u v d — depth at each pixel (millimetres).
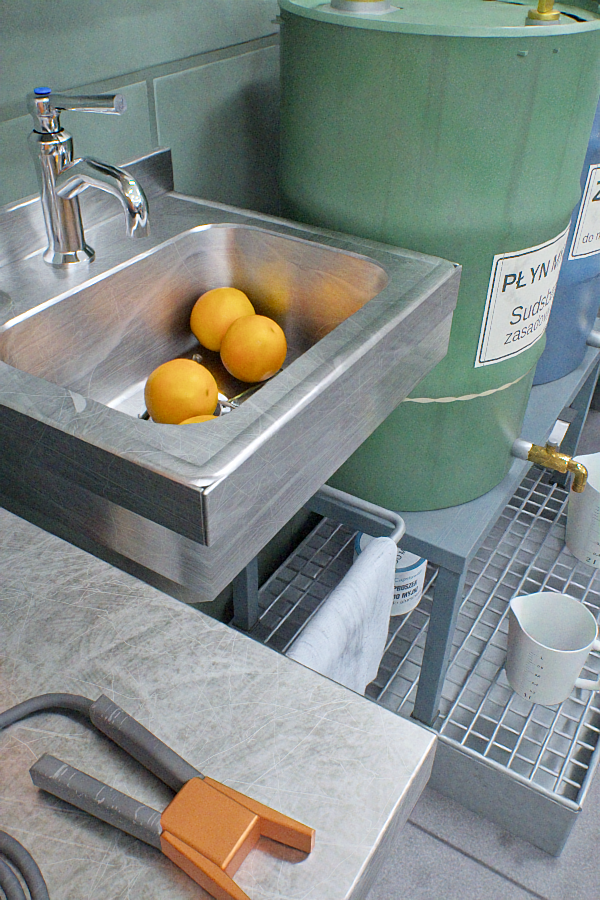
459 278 757
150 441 518
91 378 737
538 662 1167
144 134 845
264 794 319
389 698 1385
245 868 296
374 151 770
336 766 330
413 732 343
